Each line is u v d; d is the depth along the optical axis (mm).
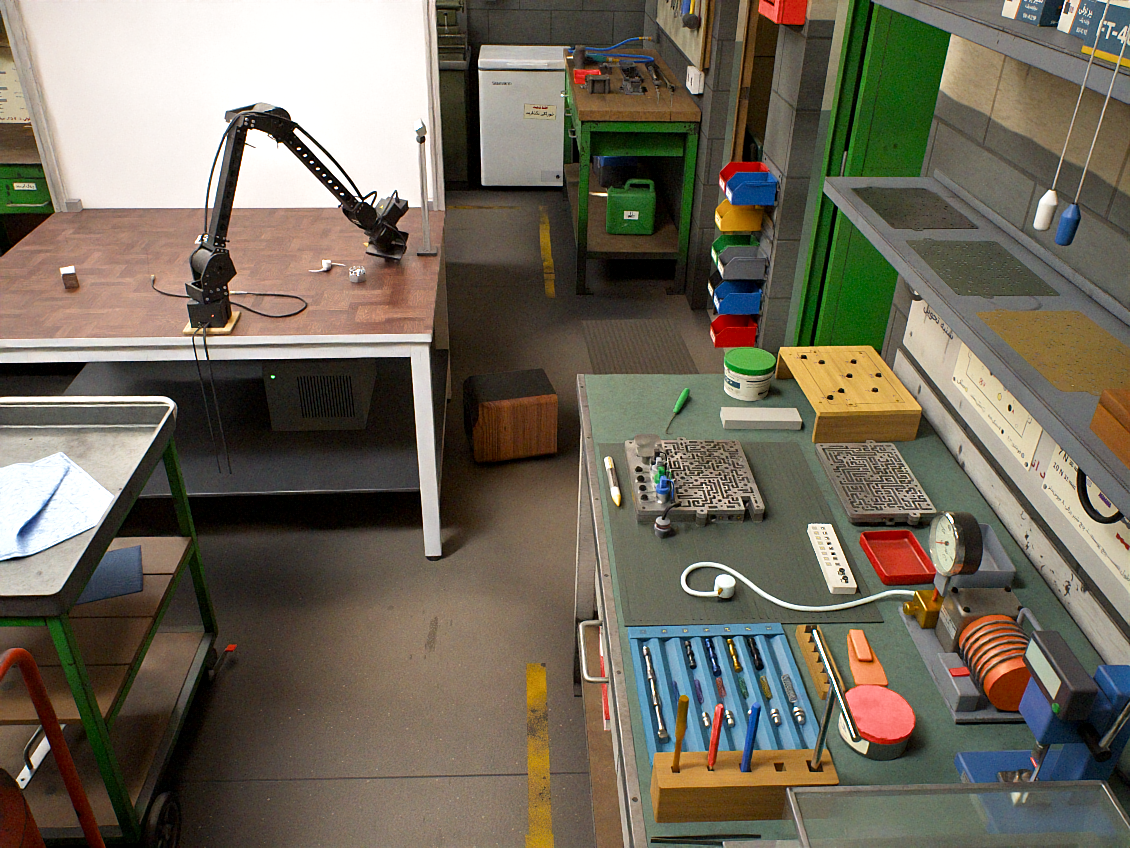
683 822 1069
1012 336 1170
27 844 1427
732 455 1676
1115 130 1286
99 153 3111
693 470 1634
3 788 1471
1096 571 1285
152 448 1894
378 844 2008
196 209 3217
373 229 2684
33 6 2871
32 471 1850
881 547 1503
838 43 2662
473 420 3147
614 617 1356
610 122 4145
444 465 3264
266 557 2819
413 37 2994
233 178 2314
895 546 1506
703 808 1057
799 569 1452
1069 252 1395
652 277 4775
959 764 1128
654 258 4494
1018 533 1520
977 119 1671
